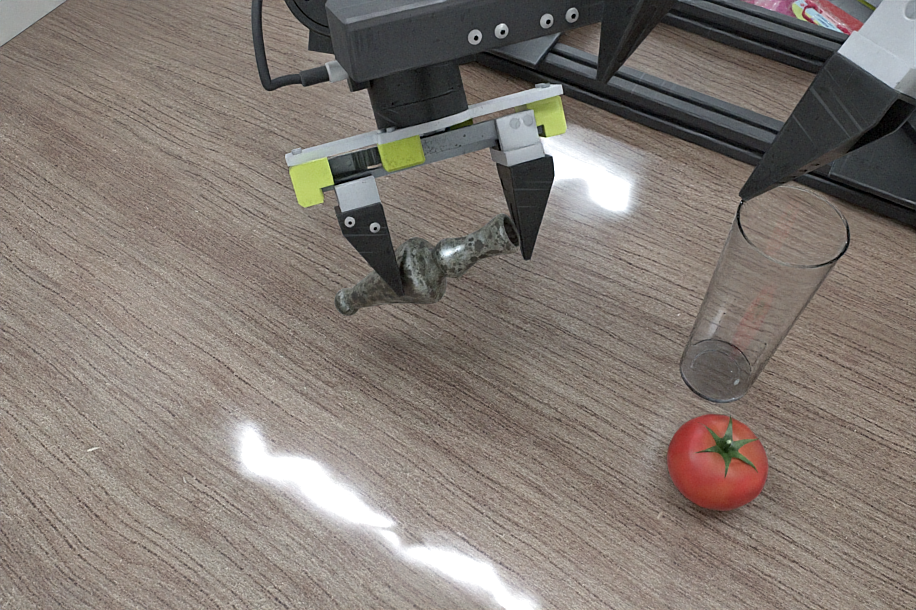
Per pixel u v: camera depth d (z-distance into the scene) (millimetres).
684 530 504
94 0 806
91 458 526
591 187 670
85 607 473
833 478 525
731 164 687
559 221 648
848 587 485
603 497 515
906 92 280
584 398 556
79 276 610
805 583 486
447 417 547
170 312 593
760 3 2124
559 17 349
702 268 623
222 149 689
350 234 465
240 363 569
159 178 669
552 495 516
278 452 530
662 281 615
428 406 551
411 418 546
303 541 497
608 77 346
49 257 620
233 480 519
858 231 646
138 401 550
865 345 584
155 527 500
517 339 583
